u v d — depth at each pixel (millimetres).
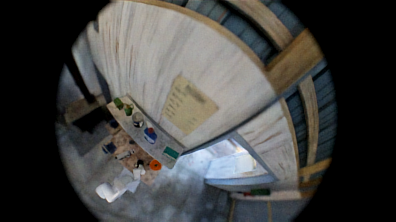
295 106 268
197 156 2452
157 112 580
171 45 256
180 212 1057
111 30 227
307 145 299
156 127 696
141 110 652
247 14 133
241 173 1246
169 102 463
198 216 1127
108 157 945
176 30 206
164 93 440
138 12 151
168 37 233
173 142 717
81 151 558
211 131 476
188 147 715
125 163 709
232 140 3999
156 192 1154
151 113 628
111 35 257
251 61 197
